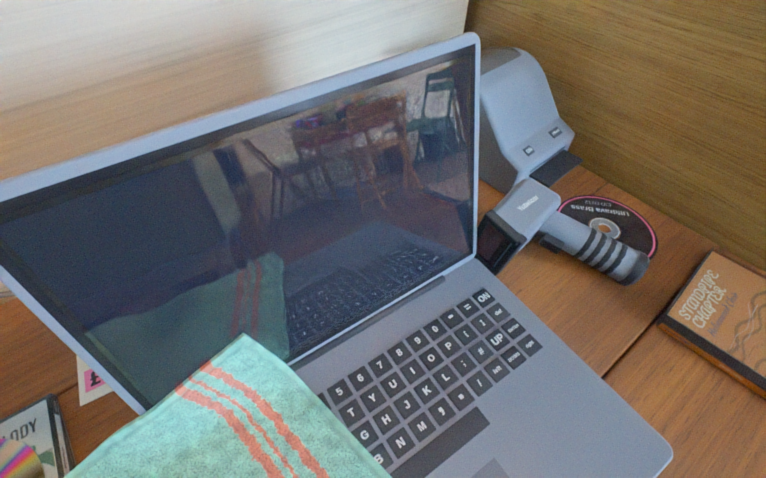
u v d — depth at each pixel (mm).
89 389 346
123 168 202
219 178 231
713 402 334
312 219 281
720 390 340
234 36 403
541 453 298
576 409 319
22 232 191
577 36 509
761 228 445
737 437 316
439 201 346
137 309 241
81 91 351
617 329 380
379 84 261
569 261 435
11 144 343
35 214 190
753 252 463
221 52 405
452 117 308
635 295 405
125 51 353
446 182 340
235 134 225
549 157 496
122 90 370
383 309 376
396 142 290
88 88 353
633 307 396
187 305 258
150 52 365
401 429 309
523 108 483
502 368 341
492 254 412
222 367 294
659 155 497
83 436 322
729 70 403
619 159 541
